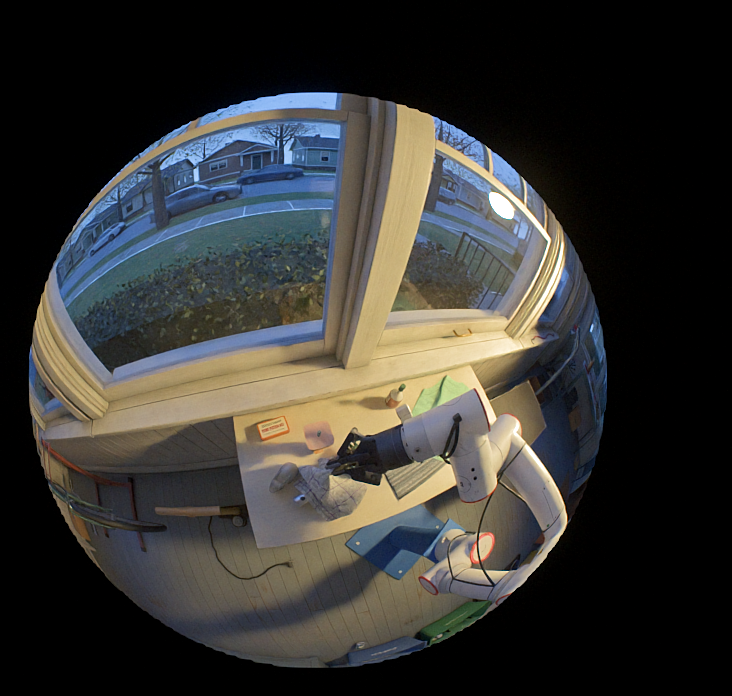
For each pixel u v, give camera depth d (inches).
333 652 16.62
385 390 26.82
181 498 41.75
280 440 23.08
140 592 16.75
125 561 24.16
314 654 15.72
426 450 12.22
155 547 32.31
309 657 13.94
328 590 32.84
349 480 20.49
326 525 18.69
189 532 37.41
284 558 37.18
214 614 23.58
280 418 23.45
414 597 29.57
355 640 20.92
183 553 33.75
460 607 21.11
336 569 36.13
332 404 25.56
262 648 15.96
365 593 32.06
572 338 54.52
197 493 43.13
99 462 33.63
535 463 9.06
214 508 21.69
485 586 6.41
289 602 30.29
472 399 11.03
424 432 12.31
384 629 23.11
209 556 34.92
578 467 36.65
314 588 33.10
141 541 31.18
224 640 14.84
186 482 44.12
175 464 41.86
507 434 11.56
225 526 39.89
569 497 28.17
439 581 13.25
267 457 22.04
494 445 11.30
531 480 8.67
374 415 25.06
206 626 18.37
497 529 37.03
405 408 16.23
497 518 39.14
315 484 17.45
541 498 7.14
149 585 22.25
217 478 45.76
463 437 10.98
